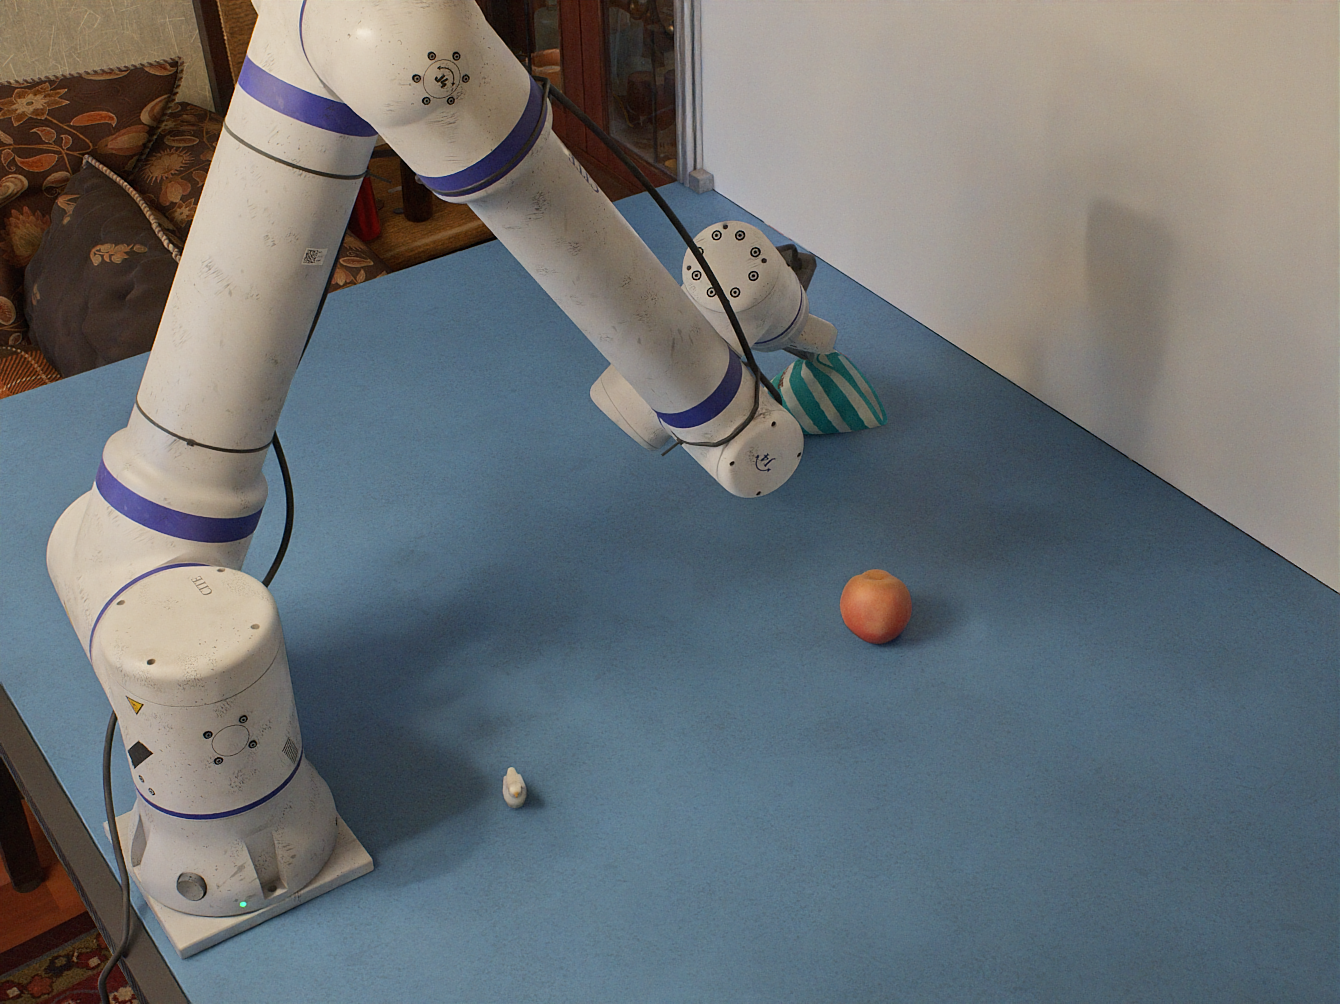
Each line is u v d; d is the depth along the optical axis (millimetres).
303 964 1789
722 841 1903
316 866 1849
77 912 2919
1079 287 2386
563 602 2211
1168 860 1869
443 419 2523
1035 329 2486
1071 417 2486
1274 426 2187
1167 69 2137
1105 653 2117
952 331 2637
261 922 1829
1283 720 2024
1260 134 2057
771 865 1875
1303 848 1877
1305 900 1824
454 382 2596
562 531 2320
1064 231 2374
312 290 1760
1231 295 2173
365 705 2076
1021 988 1747
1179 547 2267
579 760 2000
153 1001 1762
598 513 2348
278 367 1779
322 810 1862
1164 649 2121
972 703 2057
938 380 2572
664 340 1814
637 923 1820
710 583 2233
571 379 2595
